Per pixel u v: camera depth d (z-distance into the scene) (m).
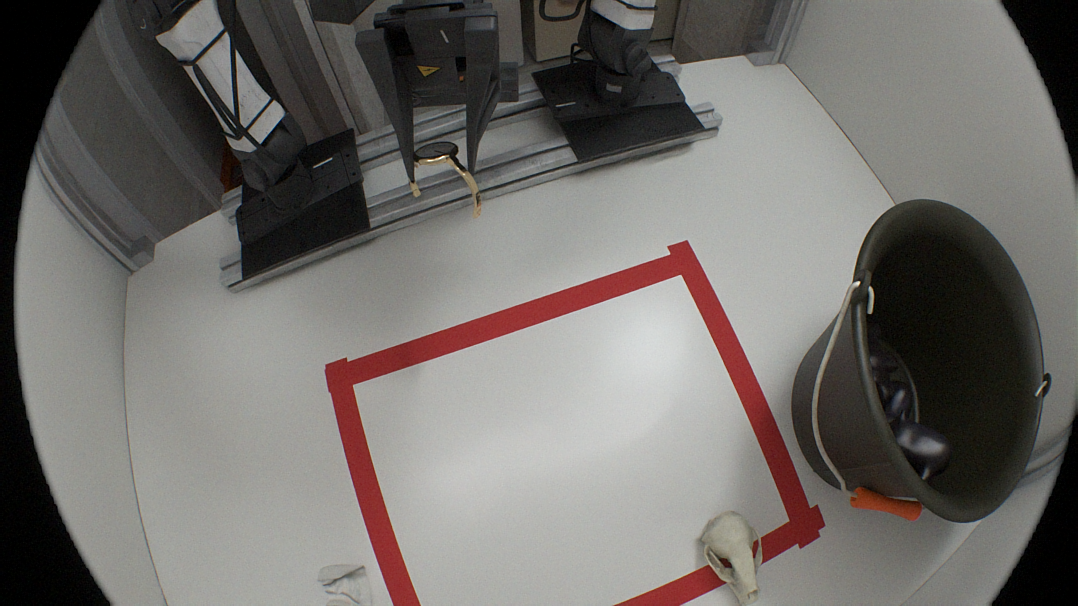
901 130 0.590
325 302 0.601
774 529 0.475
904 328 0.522
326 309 0.597
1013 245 0.426
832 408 0.408
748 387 0.547
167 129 1.295
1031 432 0.275
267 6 1.097
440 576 0.463
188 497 0.483
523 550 0.477
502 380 0.557
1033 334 0.320
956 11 0.361
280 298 0.604
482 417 0.539
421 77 0.350
